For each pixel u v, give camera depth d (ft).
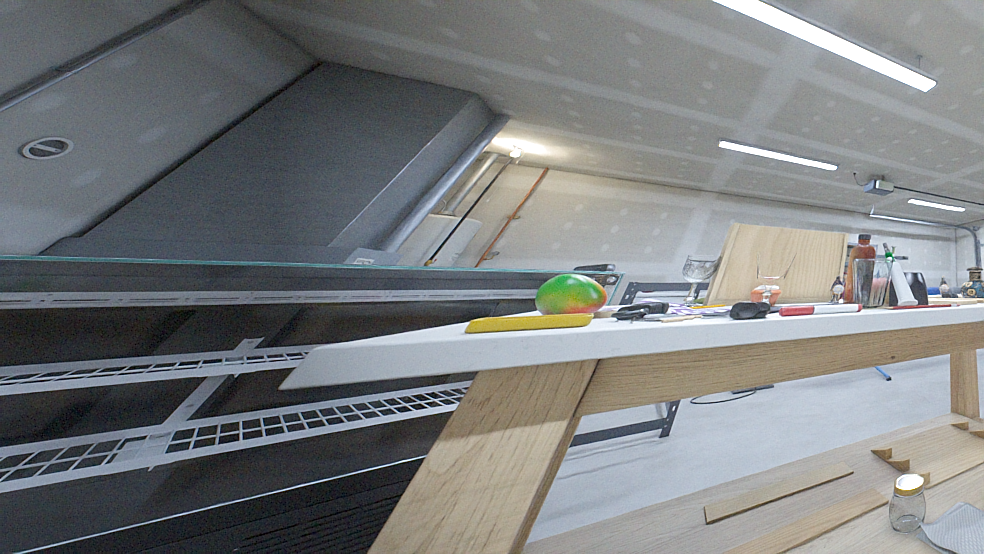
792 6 5.824
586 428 5.627
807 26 5.272
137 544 1.943
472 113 8.319
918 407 6.404
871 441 3.651
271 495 2.255
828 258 3.682
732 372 1.575
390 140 7.116
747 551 2.109
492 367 0.998
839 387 7.795
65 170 4.717
